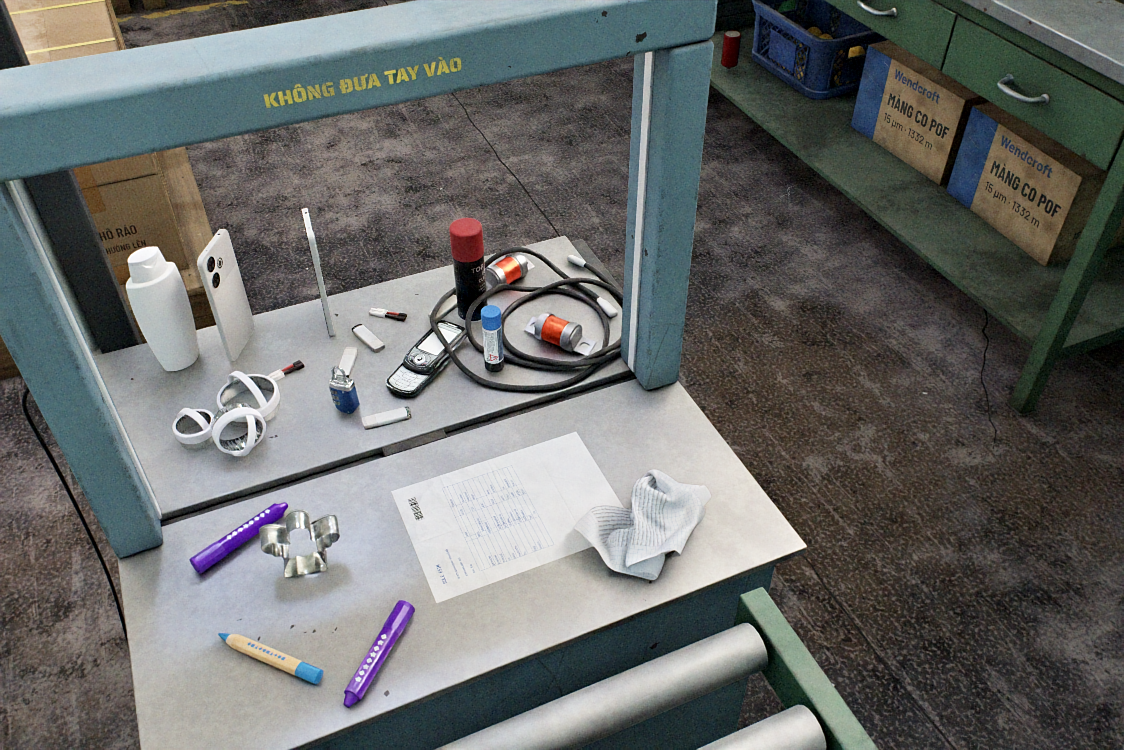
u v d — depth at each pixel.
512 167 3.012
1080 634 1.789
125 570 1.060
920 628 1.799
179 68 0.788
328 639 0.994
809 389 2.269
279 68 0.801
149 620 1.013
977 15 2.001
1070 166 2.172
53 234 1.250
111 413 0.984
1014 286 2.247
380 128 3.199
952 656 1.757
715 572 1.049
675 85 0.971
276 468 1.166
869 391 2.262
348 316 1.376
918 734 1.649
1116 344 2.375
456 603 1.024
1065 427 2.172
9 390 2.293
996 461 2.099
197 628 1.005
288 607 1.022
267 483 1.153
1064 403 2.227
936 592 1.856
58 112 0.754
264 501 1.129
